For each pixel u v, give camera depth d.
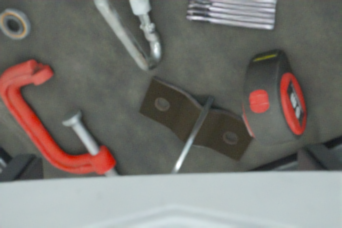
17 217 0.097
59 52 0.604
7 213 0.100
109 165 0.648
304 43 0.512
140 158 0.652
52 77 0.626
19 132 0.690
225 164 0.617
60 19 0.580
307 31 0.504
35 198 0.106
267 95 0.482
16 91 0.640
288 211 0.096
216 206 0.098
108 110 0.627
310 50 0.513
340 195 0.103
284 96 0.485
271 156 0.592
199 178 0.113
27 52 0.618
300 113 0.512
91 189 0.109
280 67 0.499
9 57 0.630
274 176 0.113
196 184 0.110
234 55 0.540
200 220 0.092
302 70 0.527
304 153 0.176
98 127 0.646
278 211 0.096
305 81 0.532
